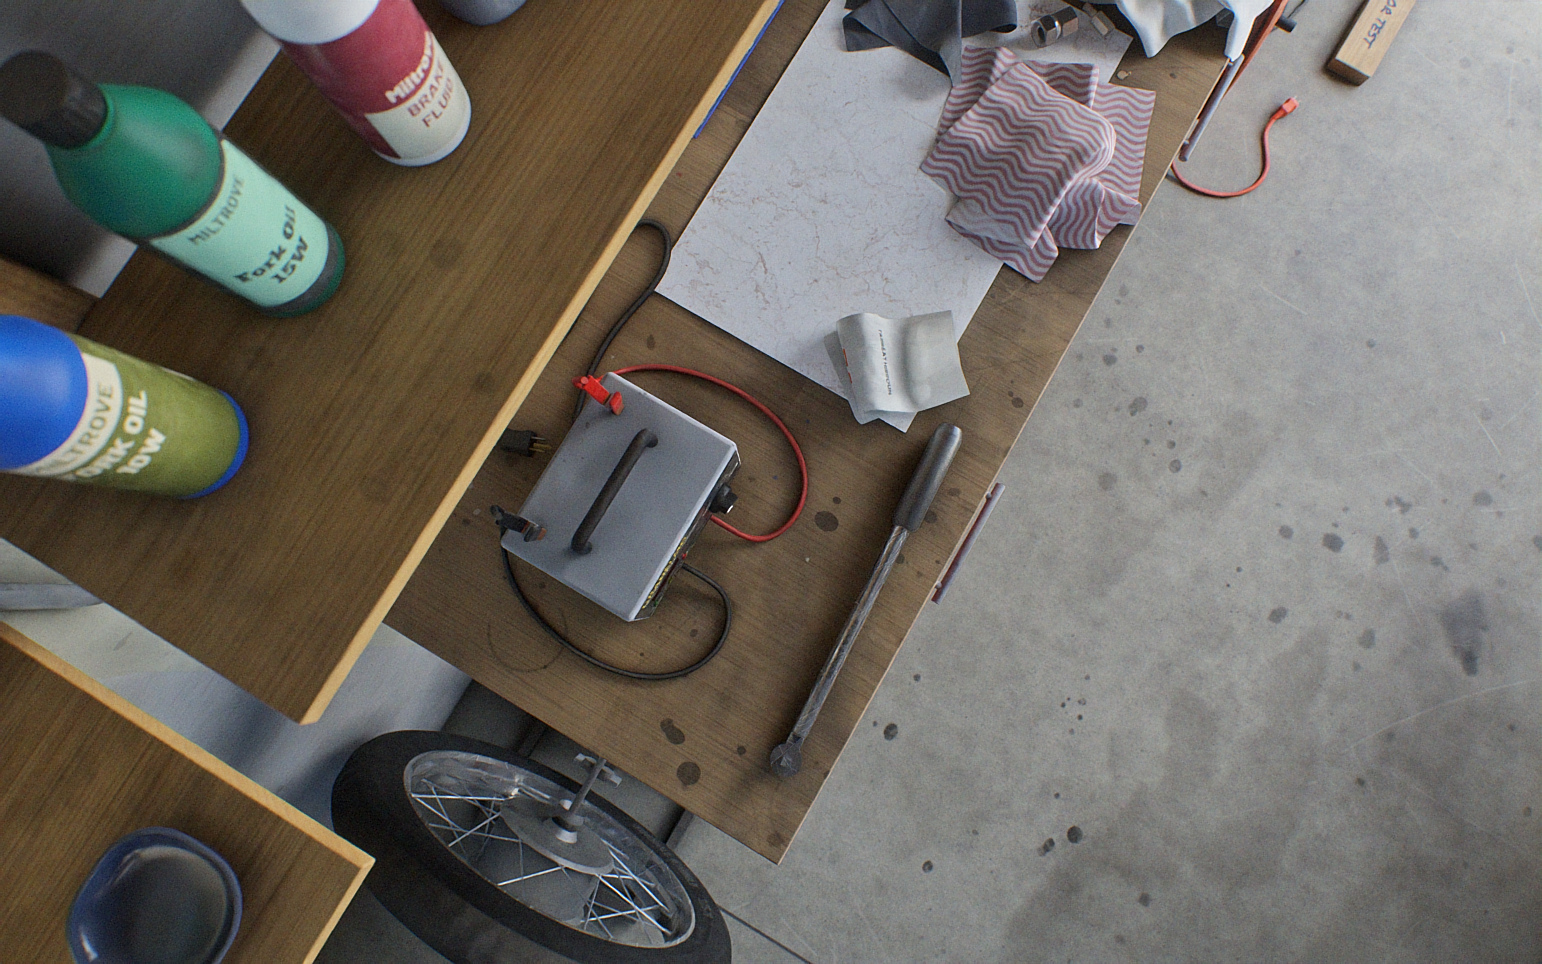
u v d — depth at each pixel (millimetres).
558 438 991
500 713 1825
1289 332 1936
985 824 1794
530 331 512
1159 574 1863
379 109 463
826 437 991
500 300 515
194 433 454
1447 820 1794
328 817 1469
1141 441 1903
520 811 1359
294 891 565
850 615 946
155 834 551
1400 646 1842
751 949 1761
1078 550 1871
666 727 947
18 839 569
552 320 513
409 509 498
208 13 515
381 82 445
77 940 543
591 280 522
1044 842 1789
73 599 638
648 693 952
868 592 945
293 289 483
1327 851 1786
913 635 1846
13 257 486
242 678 485
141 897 560
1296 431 1906
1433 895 1774
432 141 506
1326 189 1982
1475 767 1809
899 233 1021
